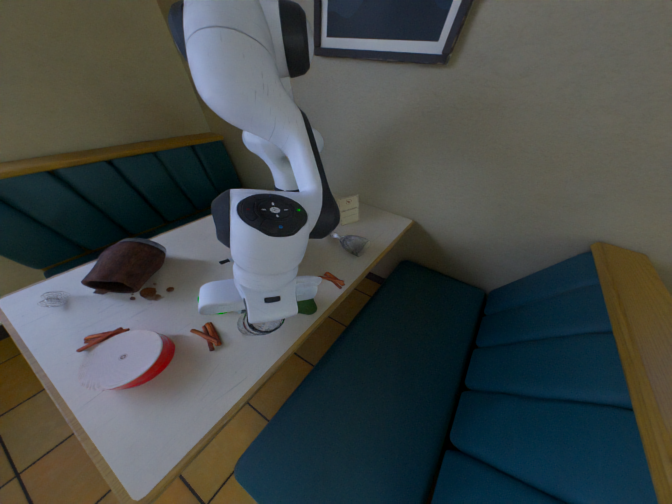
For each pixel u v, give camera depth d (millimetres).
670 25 360
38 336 470
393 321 838
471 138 617
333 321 1259
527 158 585
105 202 955
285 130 290
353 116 748
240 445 832
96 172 882
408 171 790
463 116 590
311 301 541
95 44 769
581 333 493
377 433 578
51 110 781
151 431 366
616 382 367
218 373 439
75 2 694
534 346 554
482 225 794
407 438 575
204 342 484
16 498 702
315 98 771
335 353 731
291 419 589
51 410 873
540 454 380
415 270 1060
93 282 512
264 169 1238
